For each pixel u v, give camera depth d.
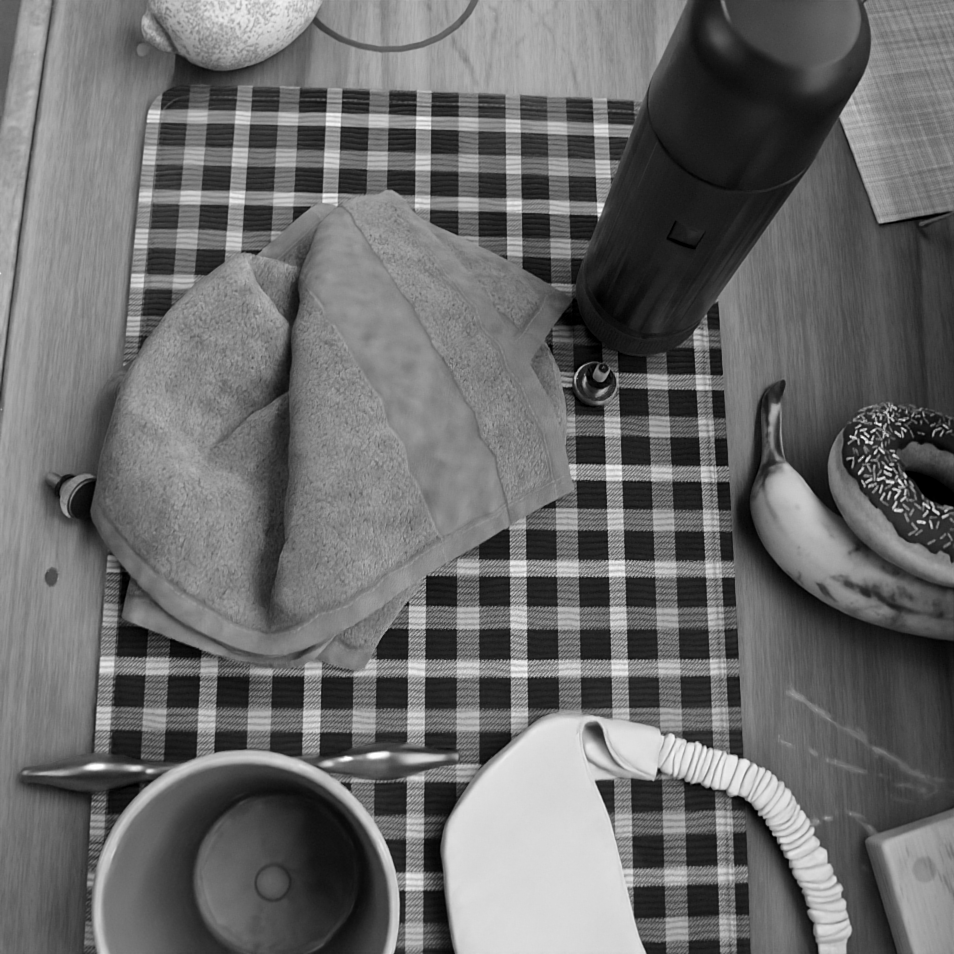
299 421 0.452
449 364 0.469
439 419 0.461
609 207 0.419
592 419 0.512
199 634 0.449
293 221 0.526
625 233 0.409
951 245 0.555
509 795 0.454
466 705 0.476
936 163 0.564
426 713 0.474
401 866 0.458
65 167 0.529
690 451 0.512
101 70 0.544
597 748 0.470
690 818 0.471
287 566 0.440
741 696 0.490
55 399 0.500
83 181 0.528
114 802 0.455
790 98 0.300
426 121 0.544
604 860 0.459
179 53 0.517
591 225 0.537
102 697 0.465
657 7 0.577
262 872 0.444
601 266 0.449
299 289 0.484
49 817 0.456
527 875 0.449
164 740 0.463
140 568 0.454
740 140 0.321
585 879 0.455
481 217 0.533
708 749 0.473
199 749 0.463
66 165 0.529
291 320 0.494
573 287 0.528
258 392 0.481
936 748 0.491
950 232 0.557
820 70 0.297
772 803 0.466
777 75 0.297
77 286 0.515
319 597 0.438
